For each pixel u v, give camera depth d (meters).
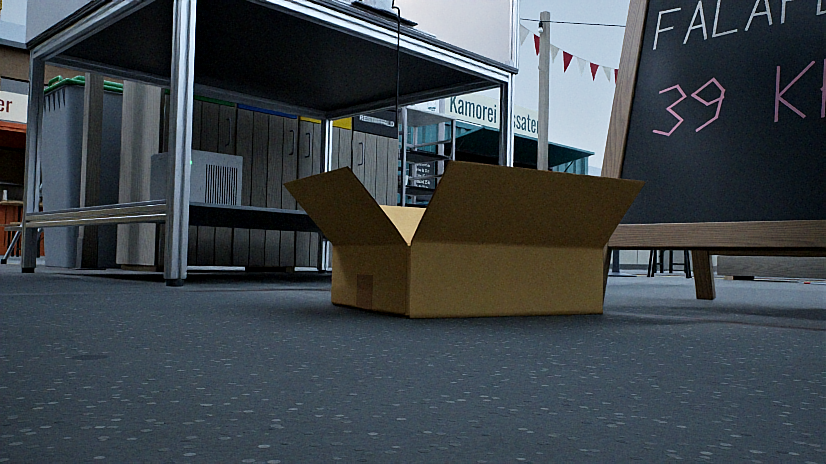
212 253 3.454
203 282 2.142
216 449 0.301
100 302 1.175
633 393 0.456
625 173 1.438
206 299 1.321
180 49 1.840
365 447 0.310
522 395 0.440
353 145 4.111
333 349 0.640
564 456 0.303
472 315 1.043
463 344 0.702
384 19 2.385
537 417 0.378
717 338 0.821
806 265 4.396
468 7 3.143
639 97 1.475
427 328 0.859
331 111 3.728
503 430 0.347
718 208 1.275
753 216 1.226
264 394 0.424
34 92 2.711
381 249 1.064
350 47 2.612
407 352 0.631
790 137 1.226
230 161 2.697
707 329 0.936
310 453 0.298
